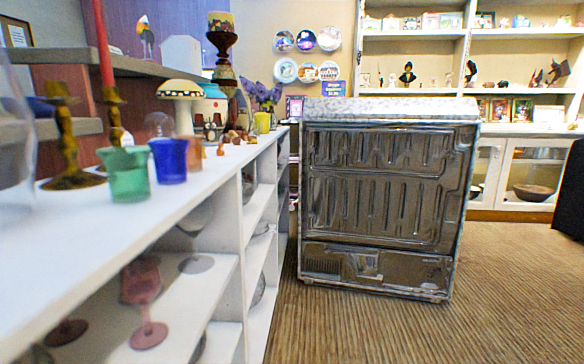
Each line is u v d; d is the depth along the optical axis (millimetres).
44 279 206
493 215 2337
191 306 491
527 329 1214
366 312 1309
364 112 1211
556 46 2381
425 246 1301
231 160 663
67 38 3040
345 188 1320
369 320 1260
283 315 1287
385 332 1193
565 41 2366
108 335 428
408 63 2385
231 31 1133
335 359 1064
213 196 634
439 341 1149
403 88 2374
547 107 2386
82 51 663
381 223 1322
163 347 407
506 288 1489
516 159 2255
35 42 2697
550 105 2501
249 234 772
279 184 1857
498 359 1068
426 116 1157
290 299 1394
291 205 2432
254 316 1211
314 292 1448
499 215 2333
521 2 2273
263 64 2616
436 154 1191
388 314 1297
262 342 1078
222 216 645
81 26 3216
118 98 540
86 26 3227
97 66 710
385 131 1215
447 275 1318
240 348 739
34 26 2683
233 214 641
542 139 2162
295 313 1300
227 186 625
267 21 2519
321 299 1395
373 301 1383
